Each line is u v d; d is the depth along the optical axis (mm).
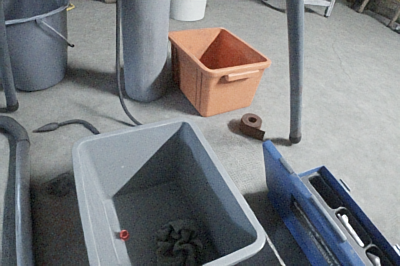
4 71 581
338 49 1472
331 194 612
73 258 455
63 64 844
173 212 560
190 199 581
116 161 509
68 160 630
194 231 499
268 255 511
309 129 843
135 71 769
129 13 653
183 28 1375
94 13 1448
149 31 687
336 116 922
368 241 519
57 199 544
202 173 497
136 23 666
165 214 554
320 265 441
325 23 1876
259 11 1829
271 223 569
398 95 1140
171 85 937
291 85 581
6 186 544
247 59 864
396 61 1512
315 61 1273
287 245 531
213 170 452
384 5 2574
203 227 538
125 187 565
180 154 573
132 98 848
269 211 593
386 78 1269
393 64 1457
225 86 760
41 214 510
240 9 1800
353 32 1831
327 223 340
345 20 2083
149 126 497
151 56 741
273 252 517
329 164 731
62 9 709
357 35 1789
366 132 873
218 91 760
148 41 705
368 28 2029
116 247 482
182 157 576
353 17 2244
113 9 1526
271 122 845
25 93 811
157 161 560
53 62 787
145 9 642
